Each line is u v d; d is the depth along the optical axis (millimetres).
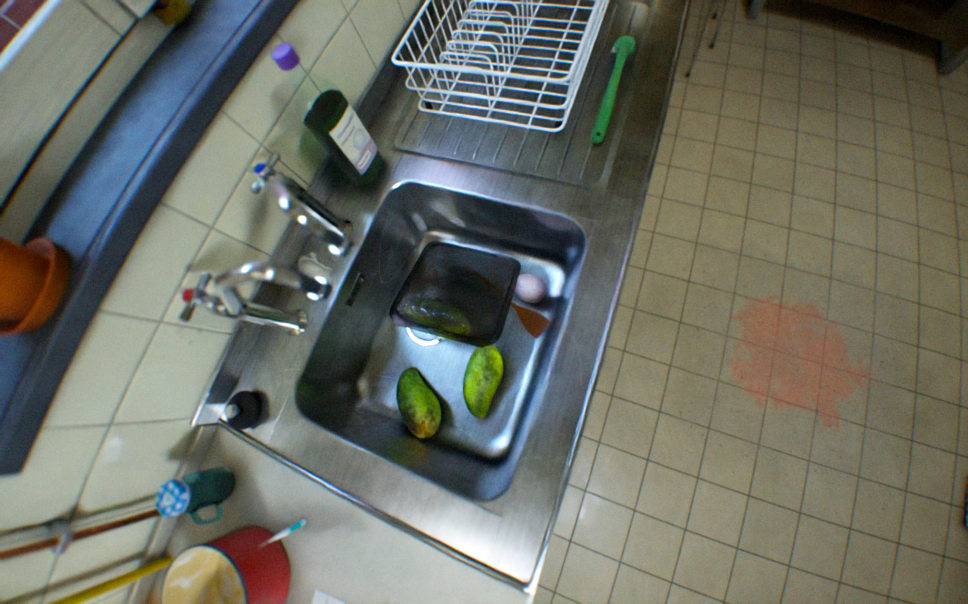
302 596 398
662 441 1160
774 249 1289
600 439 1196
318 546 414
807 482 1042
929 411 1026
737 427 1131
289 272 294
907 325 1120
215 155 386
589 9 631
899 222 1231
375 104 617
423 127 603
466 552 387
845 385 1105
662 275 1335
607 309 446
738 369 1186
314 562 409
